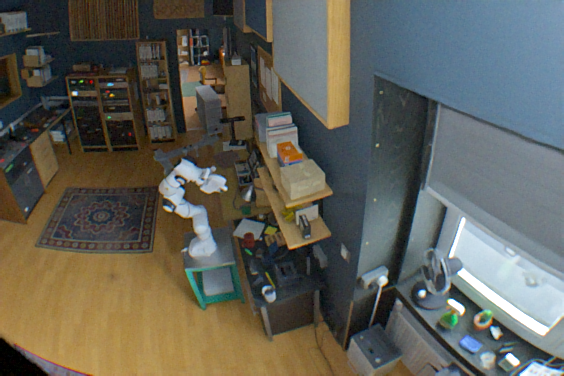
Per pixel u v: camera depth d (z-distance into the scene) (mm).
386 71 842
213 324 1156
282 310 1141
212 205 2672
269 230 1675
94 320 821
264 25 2092
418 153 1017
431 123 955
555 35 364
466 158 809
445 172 890
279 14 1675
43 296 770
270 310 1108
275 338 1090
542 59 386
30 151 2068
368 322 1014
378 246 968
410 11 737
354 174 1015
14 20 2492
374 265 971
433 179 944
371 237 945
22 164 1836
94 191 2459
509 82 449
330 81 1027
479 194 725
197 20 4569
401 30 775
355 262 962
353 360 822
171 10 4325
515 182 610
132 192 2639
